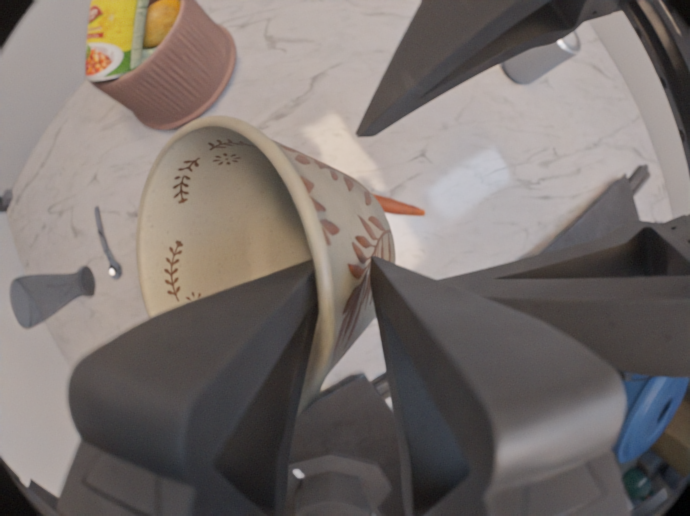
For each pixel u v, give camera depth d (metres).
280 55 0.393
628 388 0.747
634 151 0.436
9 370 0.264
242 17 0.378
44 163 0.382
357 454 0.445
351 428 0.437
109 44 0.184
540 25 0.051
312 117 0.410
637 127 0.429
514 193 0.437
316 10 0.383
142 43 0.228
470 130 0.421
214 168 0.124
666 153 0.402
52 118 0.365
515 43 0.055
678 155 0.365
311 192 0.077
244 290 0.059
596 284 0.051
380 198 0.410
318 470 0.438
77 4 0.197
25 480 0.157
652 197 0.452
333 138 0.415
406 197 0.431
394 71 0.059
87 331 0.434
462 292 0.058
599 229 0.415
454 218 0.438
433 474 0.050
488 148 0.426
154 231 0.126
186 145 0.101
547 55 0.296
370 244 0.108
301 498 0.392
